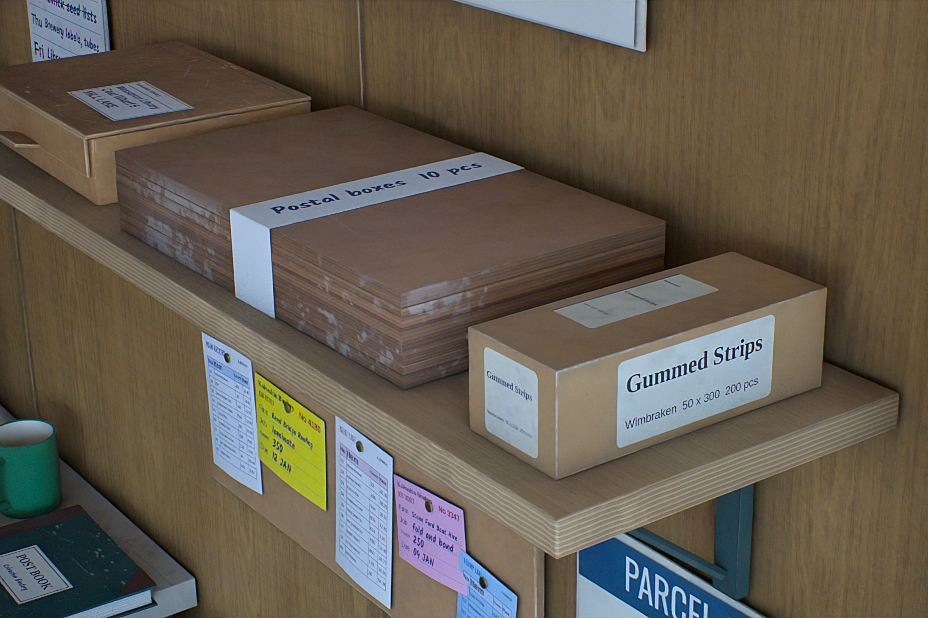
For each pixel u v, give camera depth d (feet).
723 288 3.090
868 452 3.267
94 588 5.924
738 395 3.033
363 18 4.398
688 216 3.538
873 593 3.343
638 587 3.921
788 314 3.048
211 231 3.654
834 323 3.263
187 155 3.931
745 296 3.053
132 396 6.307
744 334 2.995
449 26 4.090
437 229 3.422
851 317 3.222
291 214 3.516
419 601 4.746
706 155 3.450
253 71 4.953
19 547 6.198
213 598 6.109
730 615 3.669
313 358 3.318
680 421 2.964
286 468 5.216
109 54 4.938
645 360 2.868
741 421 3.028
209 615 6.177
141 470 6.402
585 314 2.983
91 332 6.502
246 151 3.954
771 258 3.364
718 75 3.369
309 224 3.462
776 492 3.509
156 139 4.249
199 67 4.775
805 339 3.095
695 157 3.479
